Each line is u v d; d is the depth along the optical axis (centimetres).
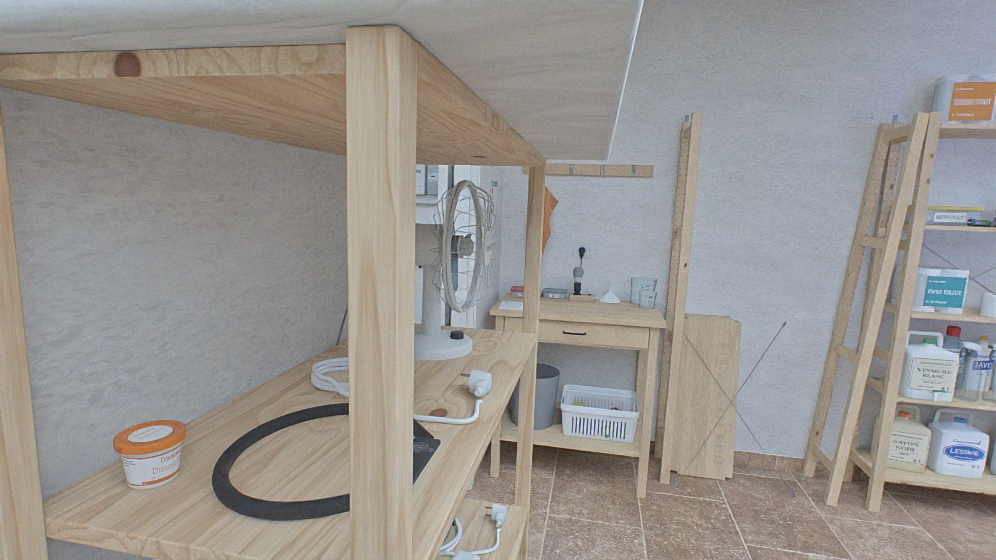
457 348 98.2
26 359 43.8
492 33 31.6
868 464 243.3
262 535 44.9
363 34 30.6
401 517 35.9
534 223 115.4
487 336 114.6
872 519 230.6
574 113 58.0
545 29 30.6
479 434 65.9
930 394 225.3
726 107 253.8
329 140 75.5
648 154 264.3
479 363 95.1
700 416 262.2
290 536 44.9
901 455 239.9
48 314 50.0
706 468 261.0
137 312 59.8
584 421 259.6
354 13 29.1
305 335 95.4
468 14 28.6
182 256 65.8
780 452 271.6
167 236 63.3
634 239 271.6
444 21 29.8
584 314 237.0
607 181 270.2
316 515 47.1
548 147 92.9
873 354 244.1
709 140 257.5
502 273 288.7
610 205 271.6
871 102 241.1
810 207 252.5
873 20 236.4
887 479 233.6
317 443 62.0
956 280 222.5
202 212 68.6
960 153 236.7
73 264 52.1
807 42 242.9
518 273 286.8
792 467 270.4
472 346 106.2
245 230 77.3
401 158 31.8
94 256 54.2
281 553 42.7
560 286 283.1
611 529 217.2
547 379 255.3
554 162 274.4
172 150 63.2
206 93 43.3
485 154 89.1
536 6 27.1
